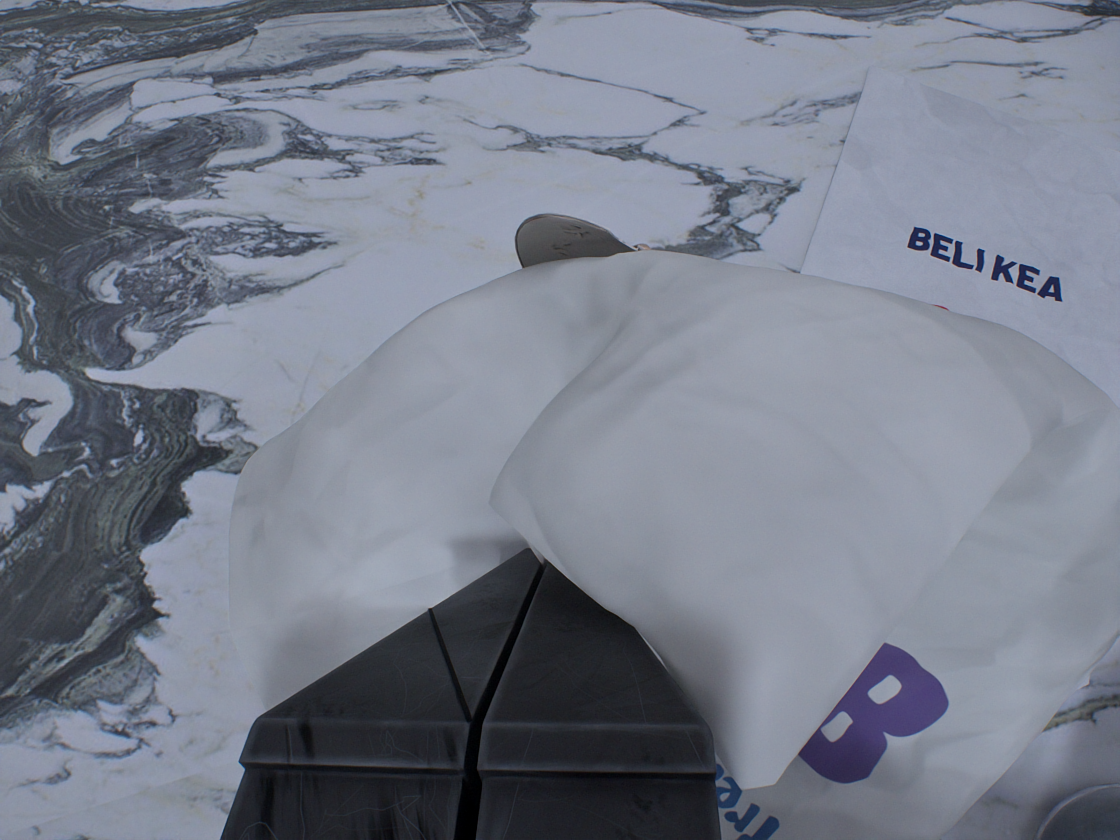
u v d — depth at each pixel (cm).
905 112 28.8
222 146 28.8
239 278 27.0
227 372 25.9
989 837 21.2
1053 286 26.5
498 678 9.6
